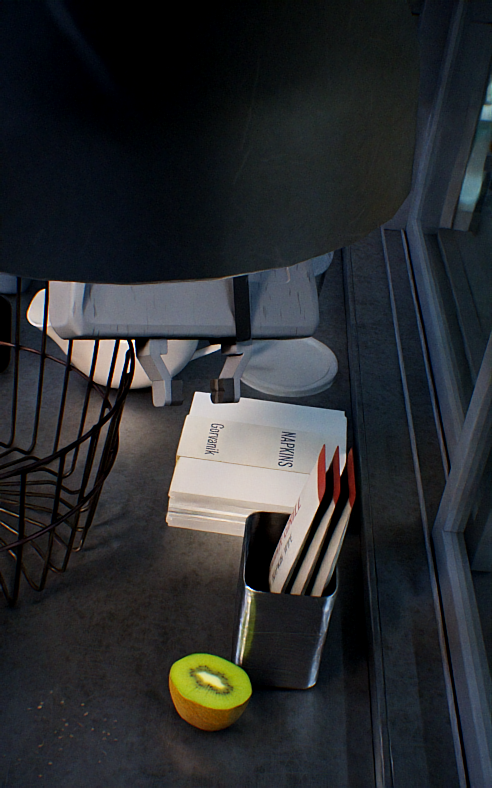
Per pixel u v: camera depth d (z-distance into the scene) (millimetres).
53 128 180
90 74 178
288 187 201
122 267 195
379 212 230
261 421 876
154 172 187
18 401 933
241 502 788
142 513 824
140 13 179
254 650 662
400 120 224
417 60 232
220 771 633
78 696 668
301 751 652
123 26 178
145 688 679
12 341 1017
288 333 677
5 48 177
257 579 732
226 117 187
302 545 625
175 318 622
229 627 733
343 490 617
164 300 618
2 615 718
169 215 192
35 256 192
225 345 671
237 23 186
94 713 658
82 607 733
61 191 186
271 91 191
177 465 819
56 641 704
